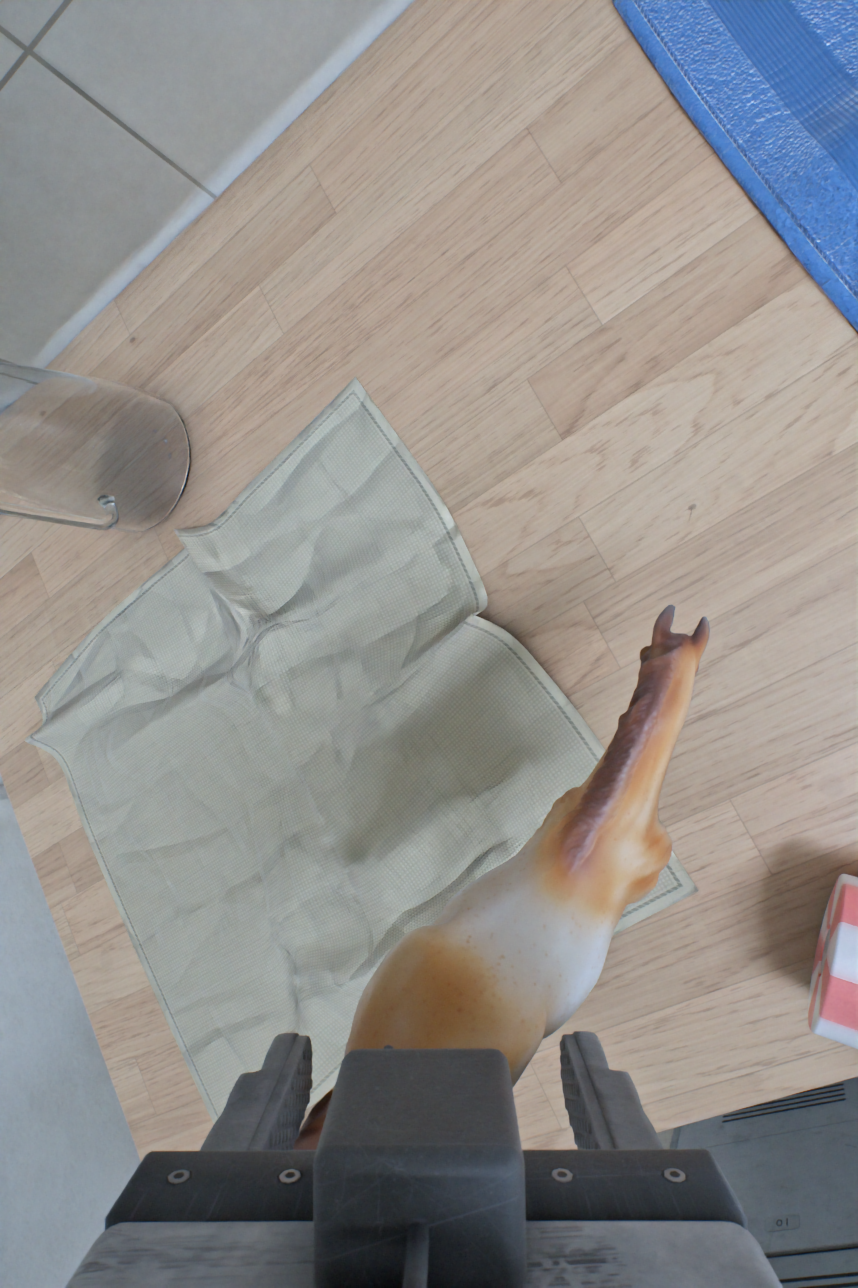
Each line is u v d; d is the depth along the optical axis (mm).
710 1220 132
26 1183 1310
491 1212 113
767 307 387
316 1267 114
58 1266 1286
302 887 482
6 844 1602
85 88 431
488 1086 133
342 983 461
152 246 546
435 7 461
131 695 548
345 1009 476
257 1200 137
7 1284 1219
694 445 401
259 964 511
